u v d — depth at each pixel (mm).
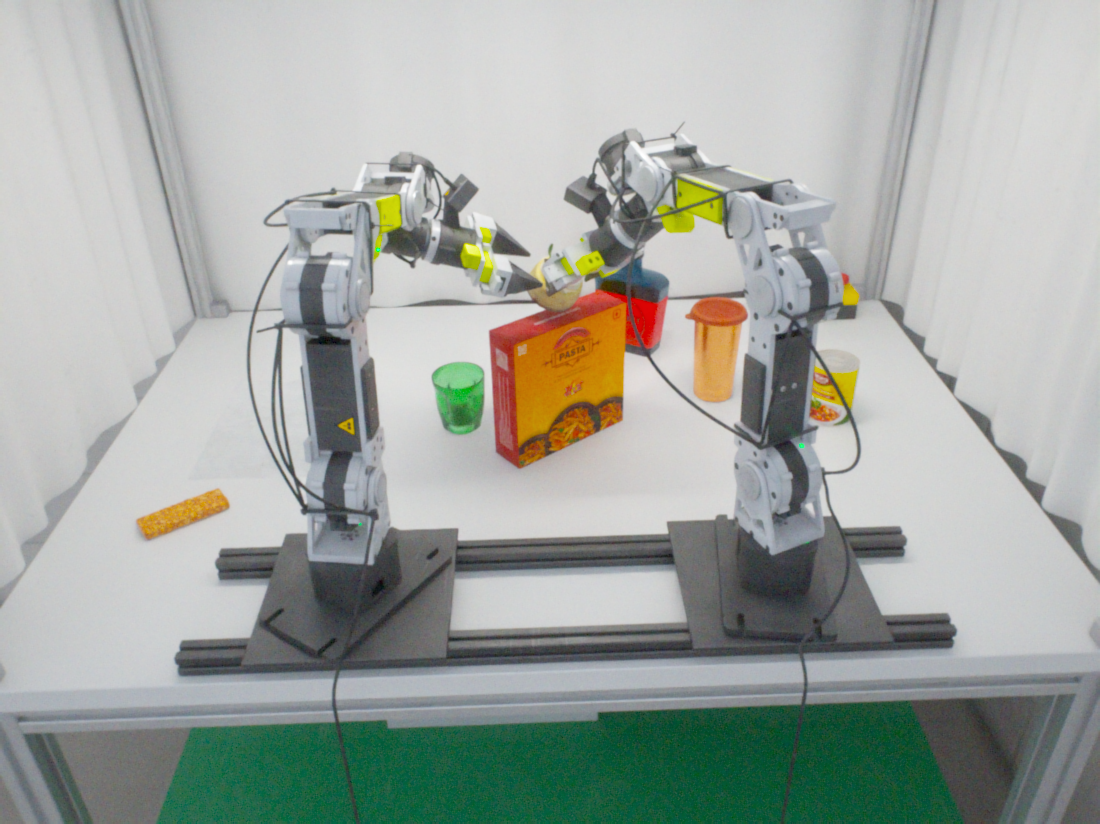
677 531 1214
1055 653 1075
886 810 1575
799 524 1088
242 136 1718
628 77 1703
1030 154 1333
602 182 1810
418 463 1419
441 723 1731
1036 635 1098
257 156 1741
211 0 1597
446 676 1057
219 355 1727
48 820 1181
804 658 1072
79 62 1450
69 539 1273
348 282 943
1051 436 1315
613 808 1585
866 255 1897
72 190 1385
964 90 1540
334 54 1653
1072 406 1273
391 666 1062
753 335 996
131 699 1058
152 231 1717
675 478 1377
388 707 1100
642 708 1112
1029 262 1369
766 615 1067
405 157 1235
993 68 1431
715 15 1647
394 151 1749
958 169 1588
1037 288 1321
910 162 1755
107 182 1532
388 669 1066
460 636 1068
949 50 1610
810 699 1114
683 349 1725
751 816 1569
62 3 1400
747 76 1709
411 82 1696
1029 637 1095
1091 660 1082
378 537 1067
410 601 1109
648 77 1700
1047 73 1282
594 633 1072
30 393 1287
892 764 1653
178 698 1060
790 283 917
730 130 1758
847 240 1889
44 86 1322
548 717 1733
